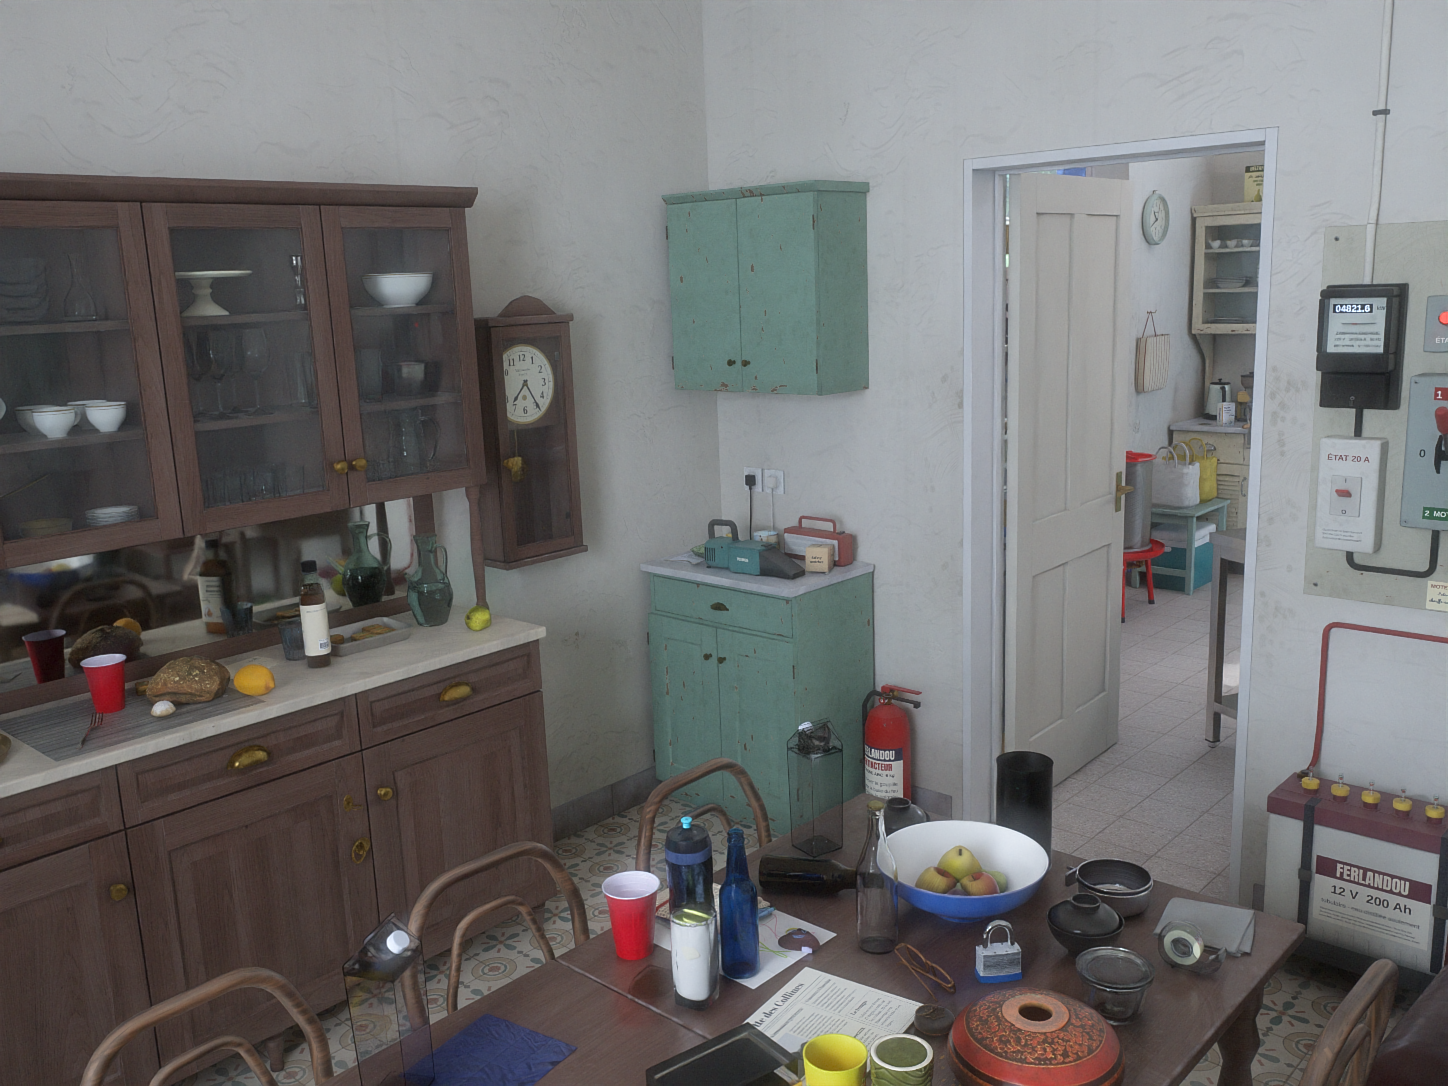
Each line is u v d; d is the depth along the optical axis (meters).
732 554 4.142
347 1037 3.171
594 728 4.322
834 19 3.960
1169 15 3.270
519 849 2.194
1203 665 5.820
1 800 2.475
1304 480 3.251
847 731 4.224
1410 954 3.027
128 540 2.777
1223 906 2.117
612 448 4.237
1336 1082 1.654
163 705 2.810
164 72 3.026
